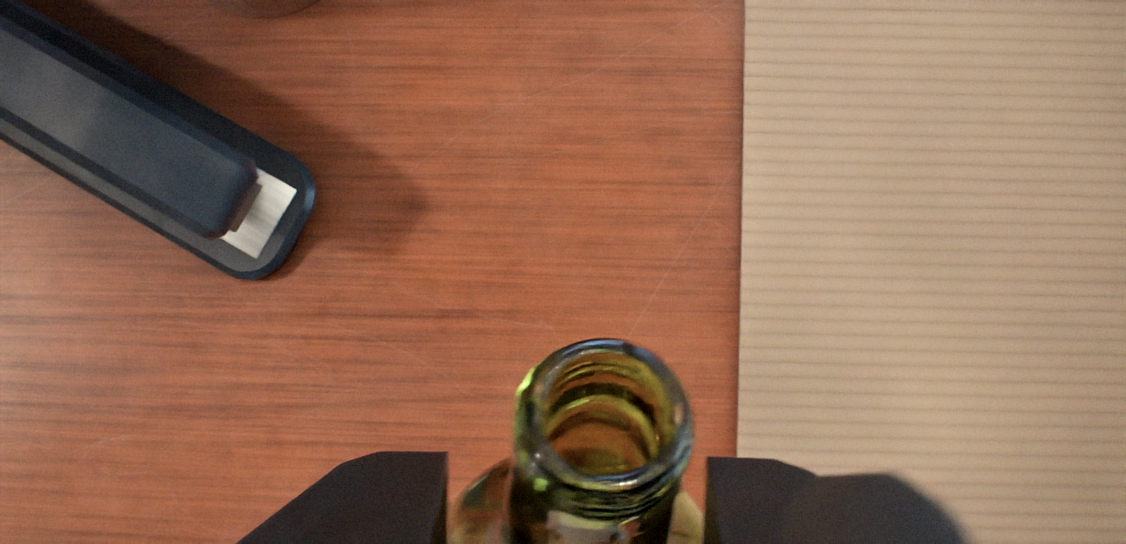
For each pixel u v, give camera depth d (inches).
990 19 18.55
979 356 18.18
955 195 18.39
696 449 18.53
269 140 19.35
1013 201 18.32
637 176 18.90
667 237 18.80
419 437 18.83
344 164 19.23
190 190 17.22
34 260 19.47
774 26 18.77
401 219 19.10
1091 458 17.95
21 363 19.35
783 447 18.28
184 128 17.28
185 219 17.26
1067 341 18.11
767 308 18.45
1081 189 18.26
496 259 18.95
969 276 18.28
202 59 19.53
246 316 19.16
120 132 17.20
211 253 18.97
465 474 18.74
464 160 19.11
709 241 18.75
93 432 19.19
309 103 19.35
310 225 19.20
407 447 18.83
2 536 19.16
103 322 19.31
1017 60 18.47
